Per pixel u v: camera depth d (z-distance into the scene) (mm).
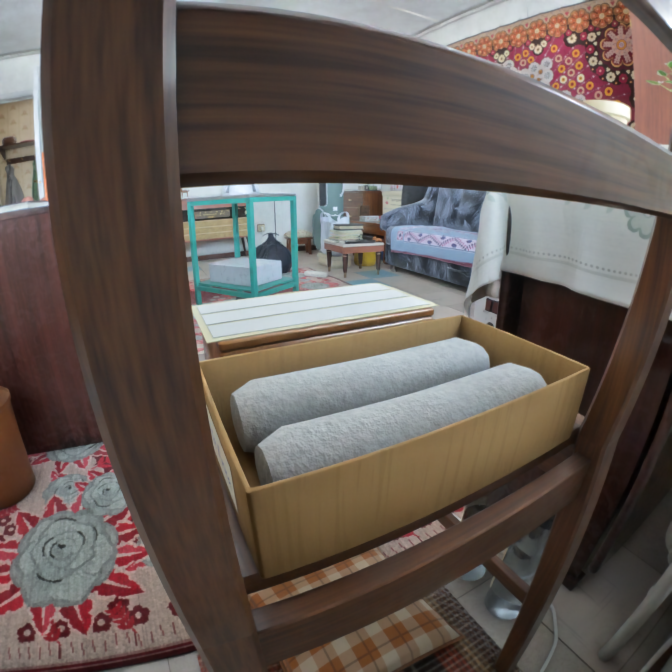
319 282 2983
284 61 77
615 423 282
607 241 438
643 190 165
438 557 231
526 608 388
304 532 199
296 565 207
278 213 4483
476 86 99
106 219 71
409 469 218
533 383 301
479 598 579
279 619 191
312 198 4595
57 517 740
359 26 81
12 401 884
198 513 115
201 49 69
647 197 170
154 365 89
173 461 102
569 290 539
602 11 1676
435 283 2960
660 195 178
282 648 198
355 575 221
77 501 798
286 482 182
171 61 64
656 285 235
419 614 509
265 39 73
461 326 433
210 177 84
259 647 175
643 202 170
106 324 80
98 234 72
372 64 85
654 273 235
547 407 271
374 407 262
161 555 116
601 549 482
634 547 609
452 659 470
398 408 259
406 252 3106
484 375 307
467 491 258
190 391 96
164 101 66
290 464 220
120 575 620
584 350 529
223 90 75
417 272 3083
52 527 709
